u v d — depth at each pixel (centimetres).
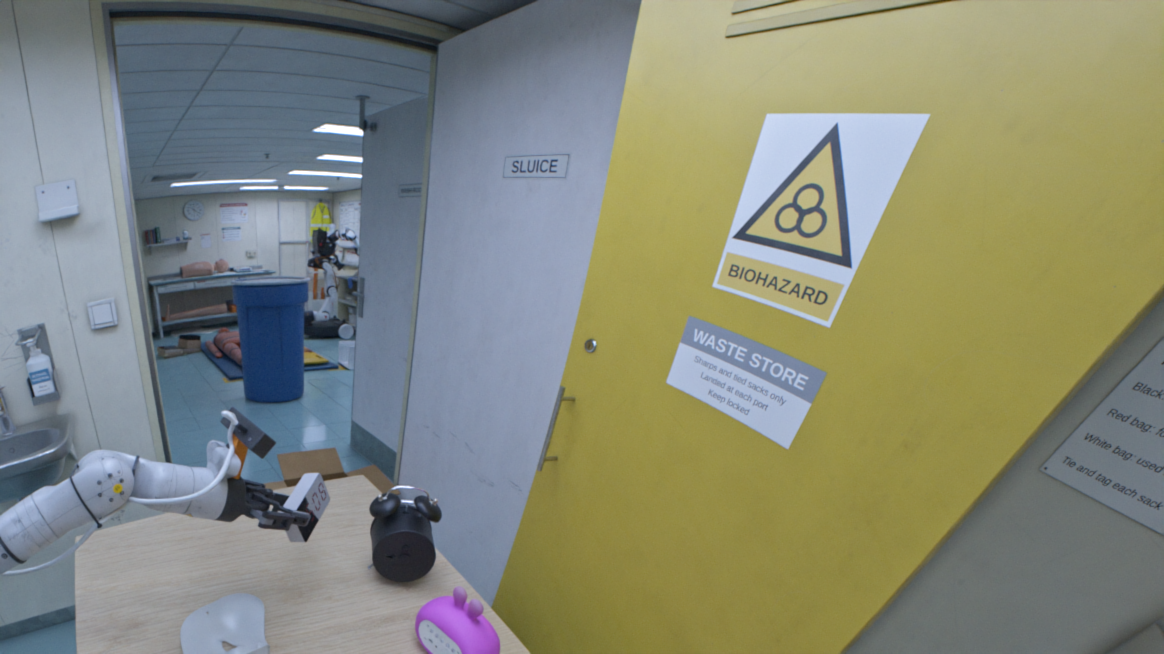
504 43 63.5
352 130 199.2
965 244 15.4
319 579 89.1
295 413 347.3
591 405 64.8
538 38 56.6
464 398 139.9
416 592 86.6
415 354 155.6
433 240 121.6
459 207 105.3
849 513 33.5
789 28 17.3
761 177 27.2
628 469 62.5
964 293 16.9
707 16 21.8
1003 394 17.0
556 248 84.7
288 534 78.5
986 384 17.9
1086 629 24.8
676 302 44.1
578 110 60.2
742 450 44.0
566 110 62.4
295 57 101.8
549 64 58.6
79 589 88.4
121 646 78.0
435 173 106.3
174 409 363.7
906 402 24.5
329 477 213.6
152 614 83.1
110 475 53.7
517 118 73.4
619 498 66.0
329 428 325.1
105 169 86.7
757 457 42.4
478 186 95.3
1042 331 13.3
